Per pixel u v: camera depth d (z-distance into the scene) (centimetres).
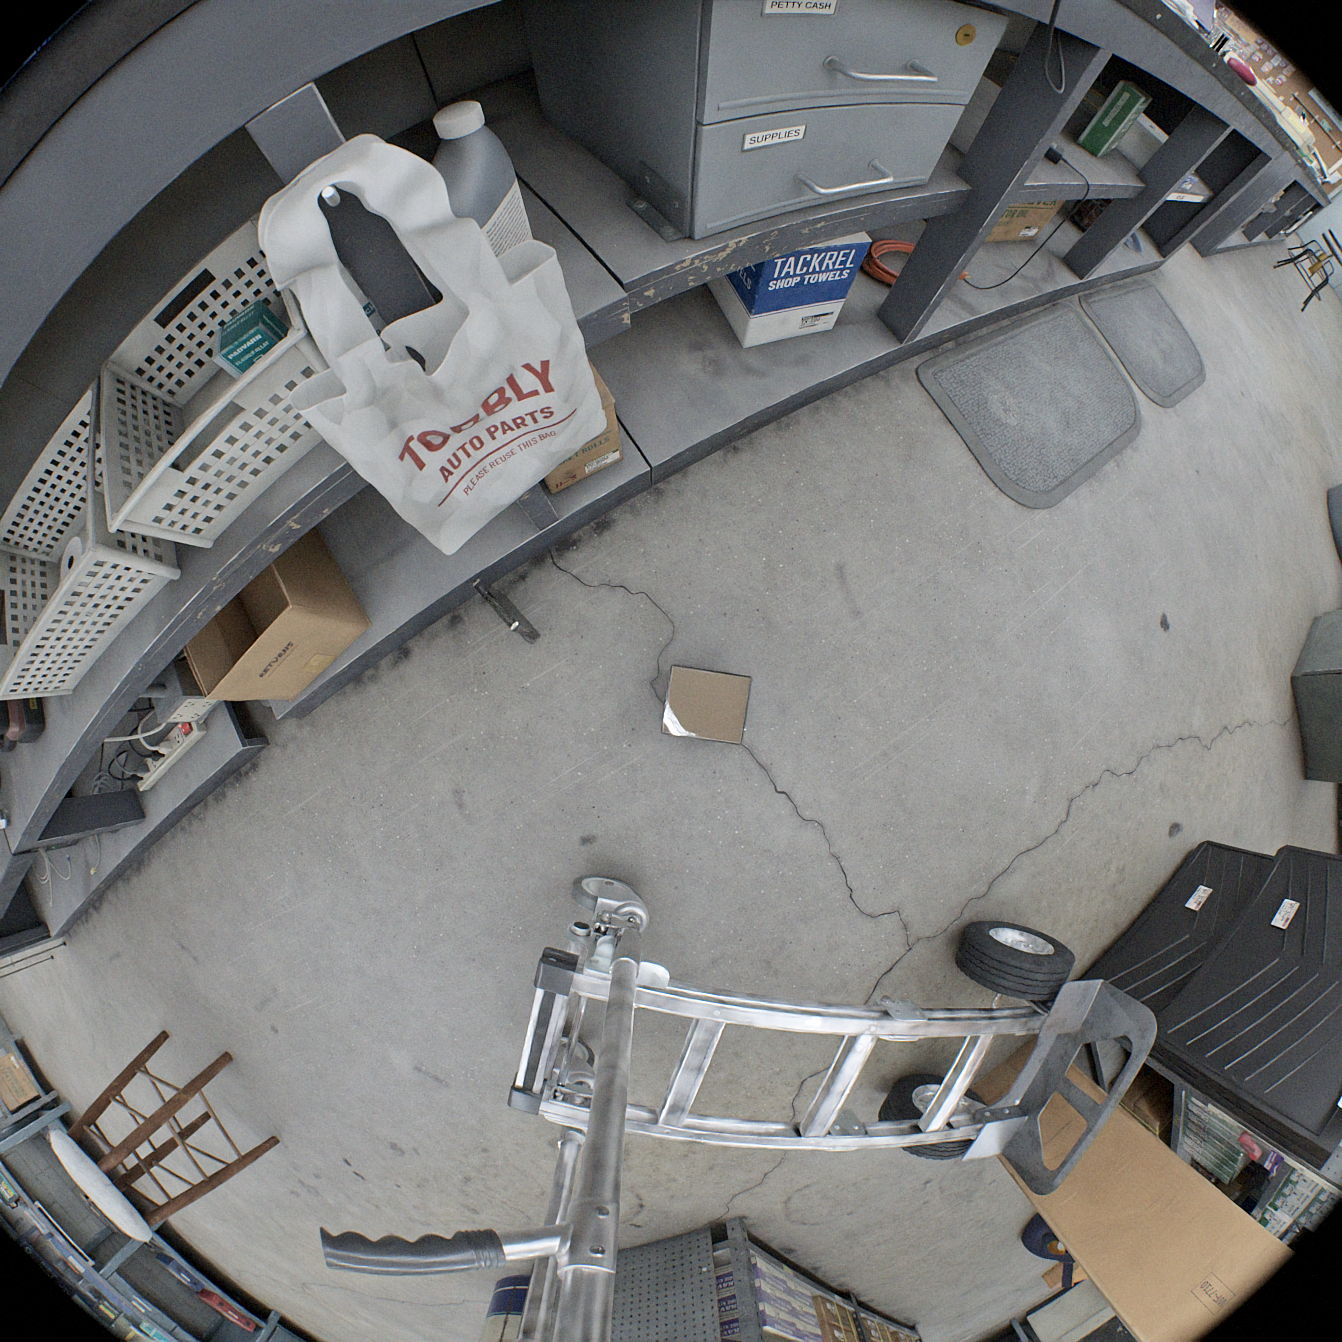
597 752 93.9
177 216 38.2
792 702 94.5
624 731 94.2
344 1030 89.4
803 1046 89.9
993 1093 81.8
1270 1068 24.2
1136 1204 28.4
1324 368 108.0
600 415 55.7
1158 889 91.3
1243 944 51.6
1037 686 94.7
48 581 42.4
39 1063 79.4
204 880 91.4
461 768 93.6
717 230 46.3
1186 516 97.7
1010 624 95.5
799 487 97.0
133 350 33.6
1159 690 94.6
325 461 45.6
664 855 92.8
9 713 36.7
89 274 32.5
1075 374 98.7
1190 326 103.1
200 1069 86.8
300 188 15.0
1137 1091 67.4
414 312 31.2
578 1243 18.7
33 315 8.8
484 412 41.7
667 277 49.2
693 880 92.5
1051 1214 40.8
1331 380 107.6
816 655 95.0
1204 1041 42.9
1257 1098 21.9
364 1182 85.3
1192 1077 40.4
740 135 33.1
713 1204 86.3
